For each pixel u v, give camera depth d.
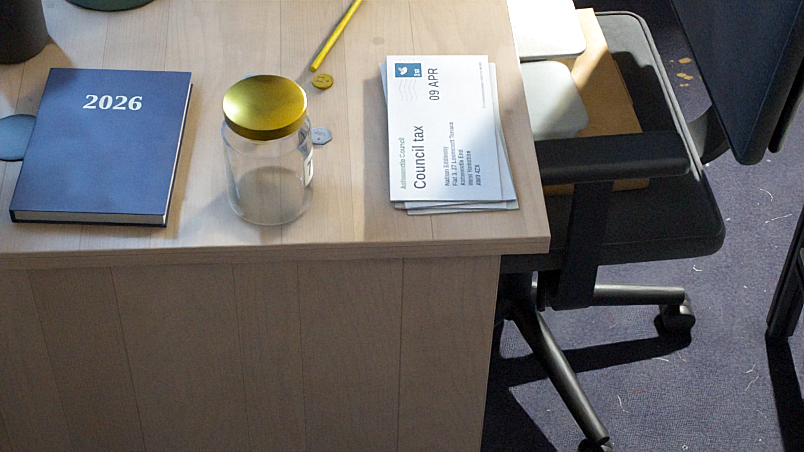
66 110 1.463
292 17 1.601
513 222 1.389
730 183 2.483
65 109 1.464
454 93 1.503
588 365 2.205
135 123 1.451
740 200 2.455
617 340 2.240
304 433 1.612
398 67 1.530
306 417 1.589
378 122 1.484
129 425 1.582
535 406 2.150
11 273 1.388
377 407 1.583
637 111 1.916
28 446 1.601
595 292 2.173
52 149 1.423
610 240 1.768
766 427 2.131
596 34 1.948
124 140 1.434
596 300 2.175
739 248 2.378
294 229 1.378
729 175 2.497
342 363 1.521
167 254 1.366
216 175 1.427
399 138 1.454
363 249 1.376
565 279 1.704
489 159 1.435
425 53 1.561
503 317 2.139
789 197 2.462
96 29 1.581
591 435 2.023
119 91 1.484
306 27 1.589
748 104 1.666
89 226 1.377
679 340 2.242
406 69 1.528
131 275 1.400
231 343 1.486
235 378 1.530
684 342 2.239
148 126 1.448
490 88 1.509
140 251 1.360
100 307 1.432
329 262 1.402
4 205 1.394
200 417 1.578
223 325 1.464
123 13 1.601
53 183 1.390
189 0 1.619
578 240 1.655
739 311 2.285
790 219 2.426
